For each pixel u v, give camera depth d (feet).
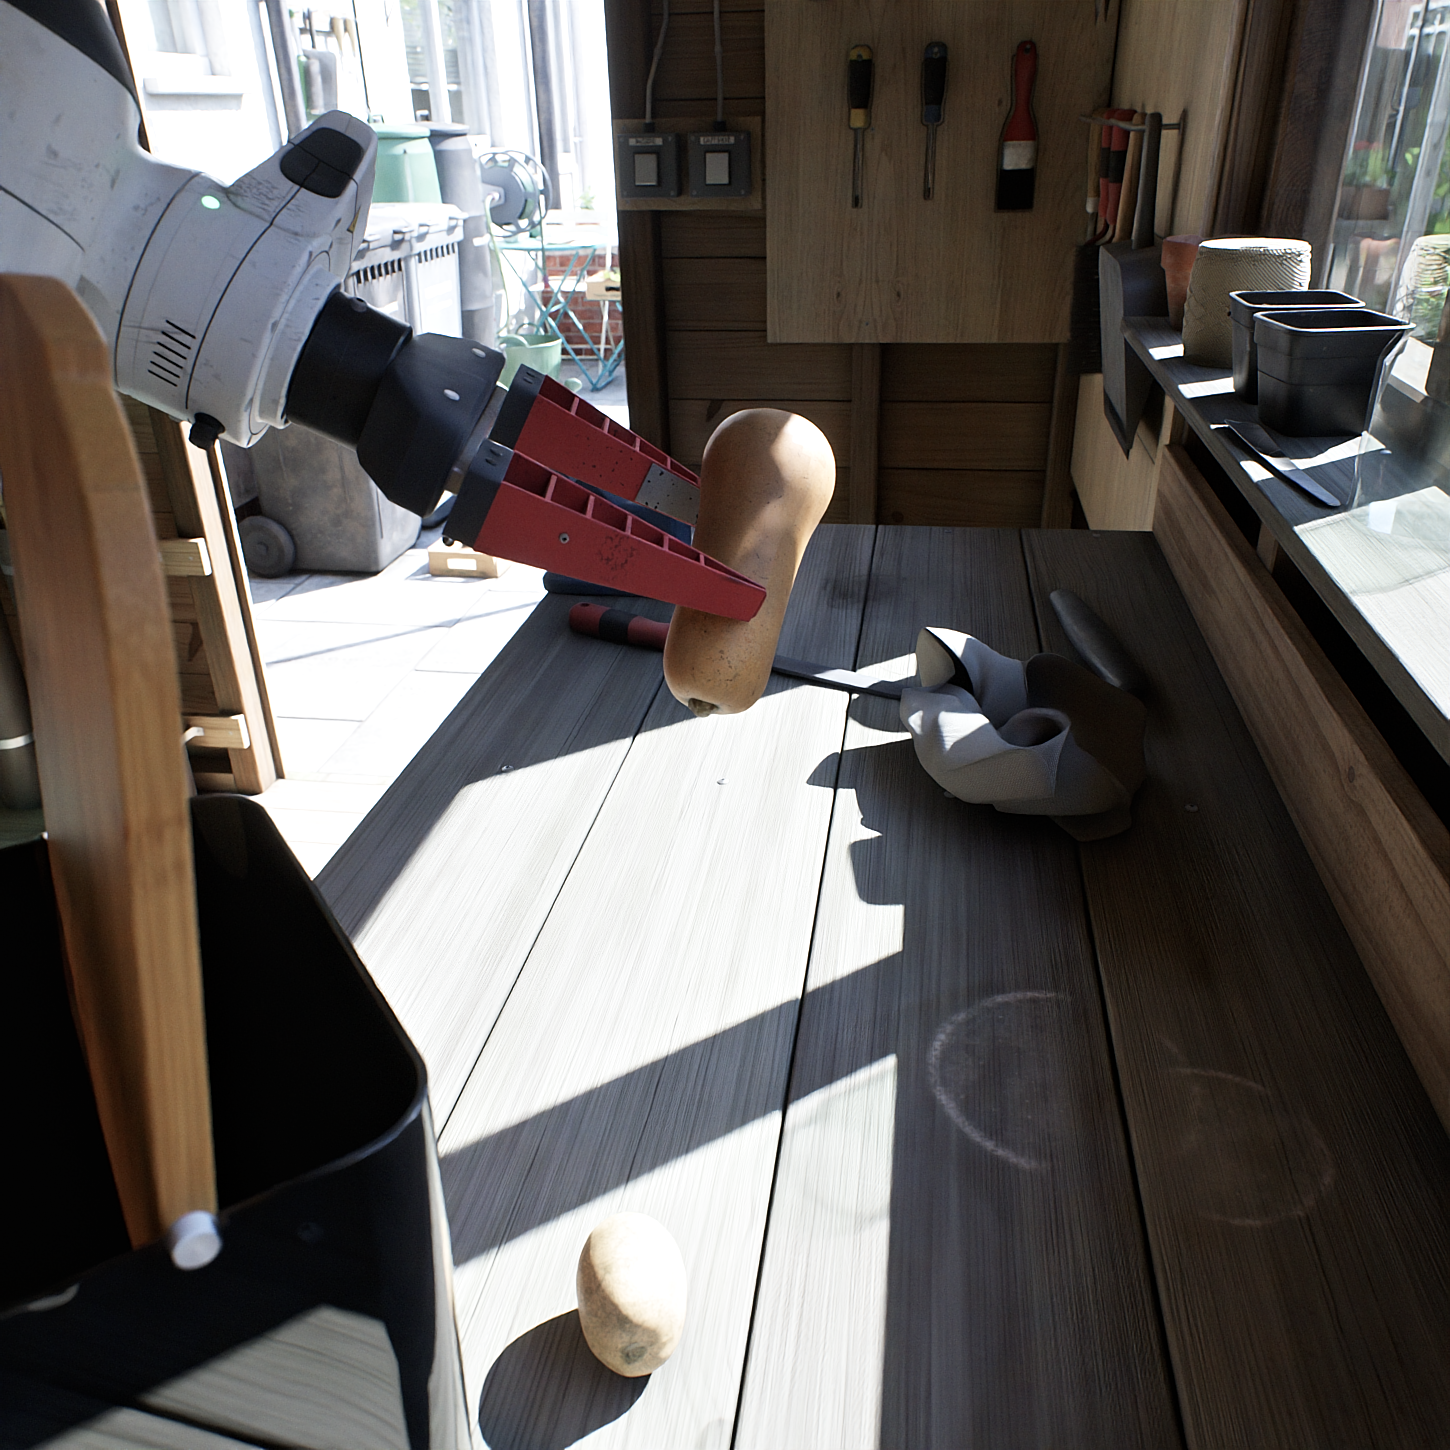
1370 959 2.068
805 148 6.348
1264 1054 1.918
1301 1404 1.412
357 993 0.981
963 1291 1.549
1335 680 2.427
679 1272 1.448
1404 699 1.494
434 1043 1.980
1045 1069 1.896
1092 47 5.967
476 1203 1.689
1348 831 2.198
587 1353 1.484
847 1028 1.989
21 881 1.141
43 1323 0.706
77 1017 1.106
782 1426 1.398
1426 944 1.853
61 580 0.731
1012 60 6.039
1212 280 3.069
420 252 12.977
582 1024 2.012
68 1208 1.272
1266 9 3.515
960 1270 1.576
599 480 1.827
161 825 0.649
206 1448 0.812
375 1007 0.934
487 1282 1.576
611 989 2.090
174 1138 0.722
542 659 3.357
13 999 1.173
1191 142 4.027
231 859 1.230
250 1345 0.797
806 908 2.288
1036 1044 1.946
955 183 6.313
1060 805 2.425
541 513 1.452
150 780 0.637
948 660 2.747
